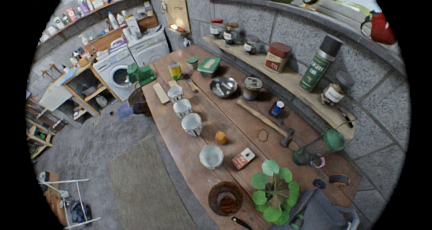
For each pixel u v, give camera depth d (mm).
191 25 924
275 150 449
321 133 473
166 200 998
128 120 1596
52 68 938
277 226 258
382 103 196
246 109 556
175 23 1116
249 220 307
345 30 197
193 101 613
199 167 423
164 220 877
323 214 273
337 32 233
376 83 197
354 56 226
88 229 657
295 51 398
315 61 286
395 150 177
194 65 744
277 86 584
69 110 1324
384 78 170
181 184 1109
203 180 395
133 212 885
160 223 854
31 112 867
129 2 1228
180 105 518
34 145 1007
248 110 550
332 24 218
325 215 269
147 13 1476
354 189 298
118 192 991
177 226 850
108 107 1778
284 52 356
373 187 268
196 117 469
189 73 759
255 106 586
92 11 887
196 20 822
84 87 1417
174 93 578
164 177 1142
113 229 737
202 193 367
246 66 697
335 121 297
